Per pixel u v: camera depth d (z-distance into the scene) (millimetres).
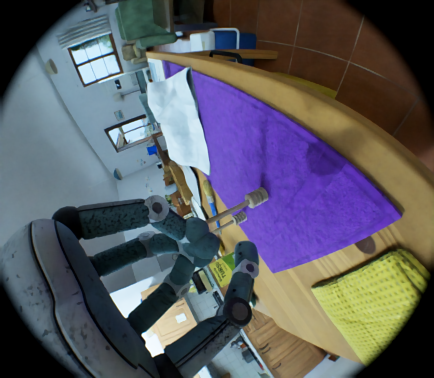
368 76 384
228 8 749
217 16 880
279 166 148
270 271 289
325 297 127
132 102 4495
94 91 3559
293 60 646
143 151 6172
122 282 3193
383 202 66
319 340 189
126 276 3546
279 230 195
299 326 252
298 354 1375
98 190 4198
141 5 923
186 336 58
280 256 219
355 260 100
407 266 53
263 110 133
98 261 87
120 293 2377
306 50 552
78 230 57
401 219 59
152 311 86
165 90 328
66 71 2674
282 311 314
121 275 3330
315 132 99
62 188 2433
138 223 82
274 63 760
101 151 5103
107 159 5482
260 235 257
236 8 702
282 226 185
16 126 1369
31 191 1561
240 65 147
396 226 63
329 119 85
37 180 1755
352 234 95
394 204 62
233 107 173
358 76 420
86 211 62
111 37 2744
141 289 2458
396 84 302
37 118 1956
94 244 2858
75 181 3030
